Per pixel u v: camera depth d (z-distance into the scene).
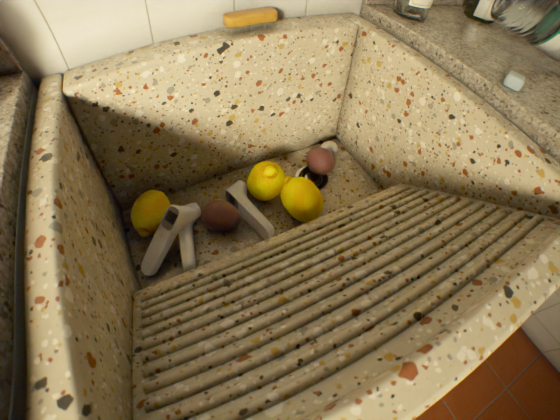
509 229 0.348
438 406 0.898
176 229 0.532
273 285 0.389
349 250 0.423
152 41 0.463
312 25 0.521
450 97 0.435
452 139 0.463
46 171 0.283
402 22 0.528
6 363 0.177
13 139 0.295
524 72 0.456
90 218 0.366
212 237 0.595
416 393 0.183
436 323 0.253
